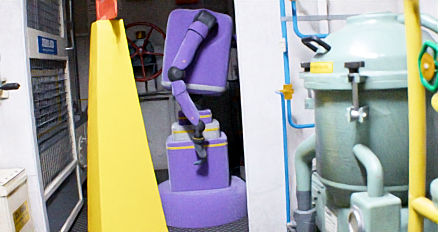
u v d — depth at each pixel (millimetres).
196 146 2444
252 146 2003
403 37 1117
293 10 1634
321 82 1189
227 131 4120
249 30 1952
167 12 3885
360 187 1163
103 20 1602
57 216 2331
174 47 2483
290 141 2019
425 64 801
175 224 2550
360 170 1155
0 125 1875
